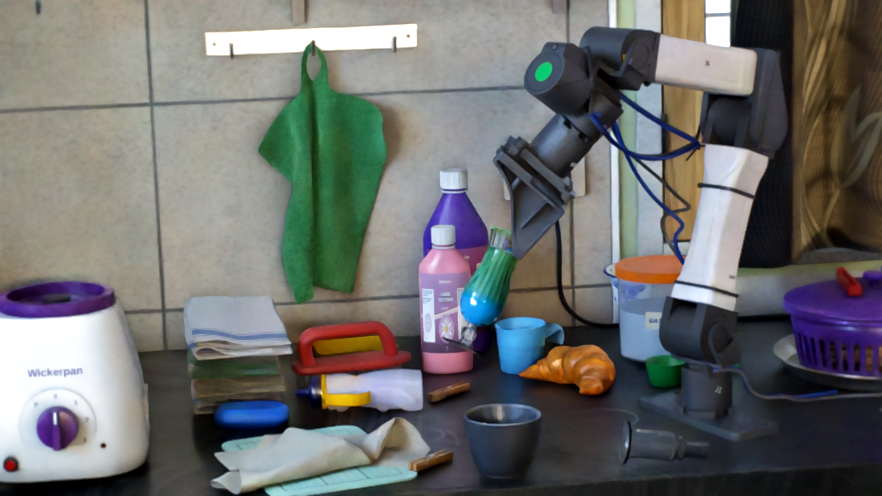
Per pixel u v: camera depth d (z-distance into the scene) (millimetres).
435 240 2790
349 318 3020
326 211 2941
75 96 2910
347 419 2613
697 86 2445
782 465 2369
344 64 2948
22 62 2892
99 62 2905
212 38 2916
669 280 2801
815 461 2380
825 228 3040
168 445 2524
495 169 3004
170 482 2377
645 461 2400
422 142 2983
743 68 2481
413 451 2462
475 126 2988
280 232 2983
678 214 3057
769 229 2915
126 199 2946
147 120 2929
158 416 2654
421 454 2450
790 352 2849
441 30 2956
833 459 2385
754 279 3093
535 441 2350
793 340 2870
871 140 2973
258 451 2465
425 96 2971
